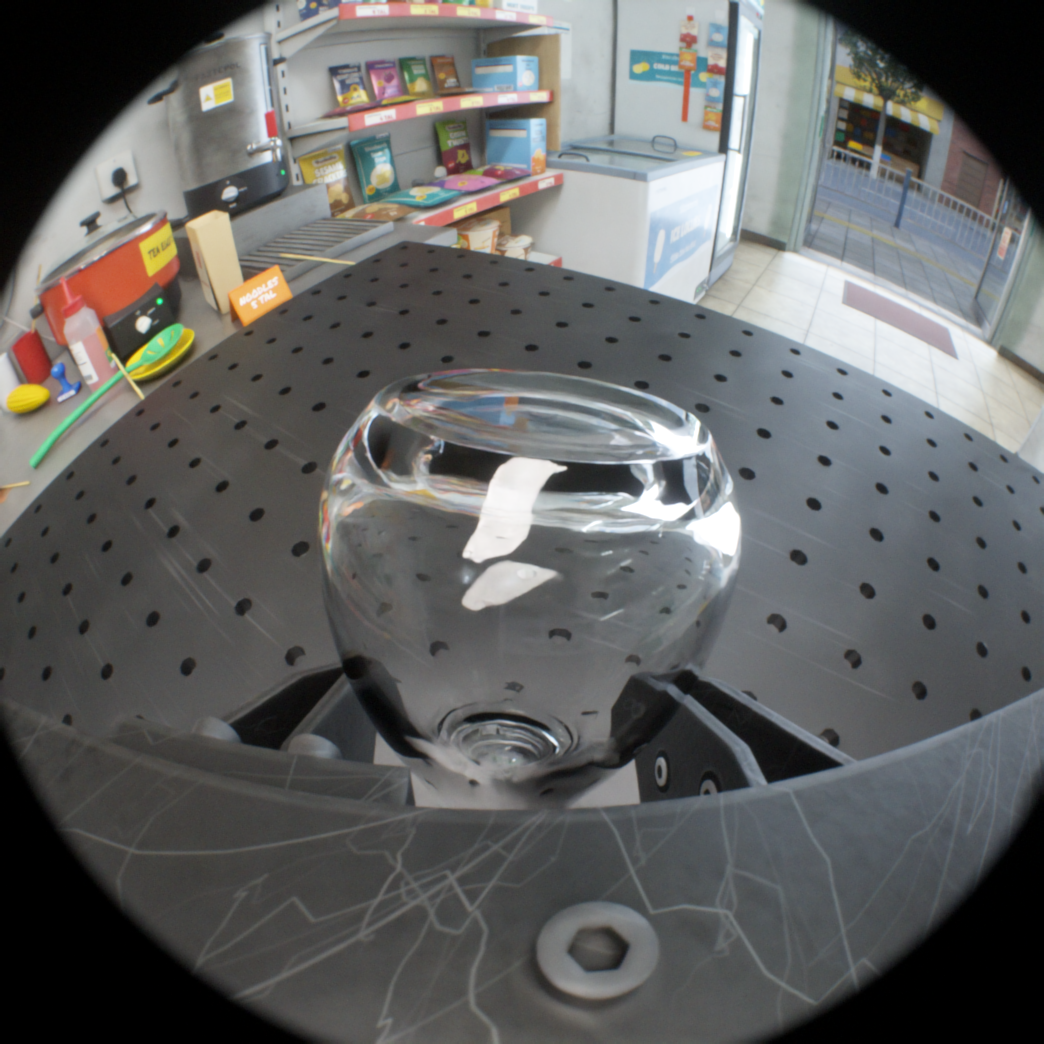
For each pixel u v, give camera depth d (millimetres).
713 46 1461
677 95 1751
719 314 487
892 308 2709
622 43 1652
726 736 57
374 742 87
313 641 250
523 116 1311
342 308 505
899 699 217
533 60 1095
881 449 357
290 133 850
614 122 2075
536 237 1681
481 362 418
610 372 407
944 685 218
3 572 265
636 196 1376
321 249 733
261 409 387
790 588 270
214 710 219
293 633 253
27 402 496
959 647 233
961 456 351
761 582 273
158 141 630
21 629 232
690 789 63
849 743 206
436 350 433
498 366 413
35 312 440
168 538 295
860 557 282
